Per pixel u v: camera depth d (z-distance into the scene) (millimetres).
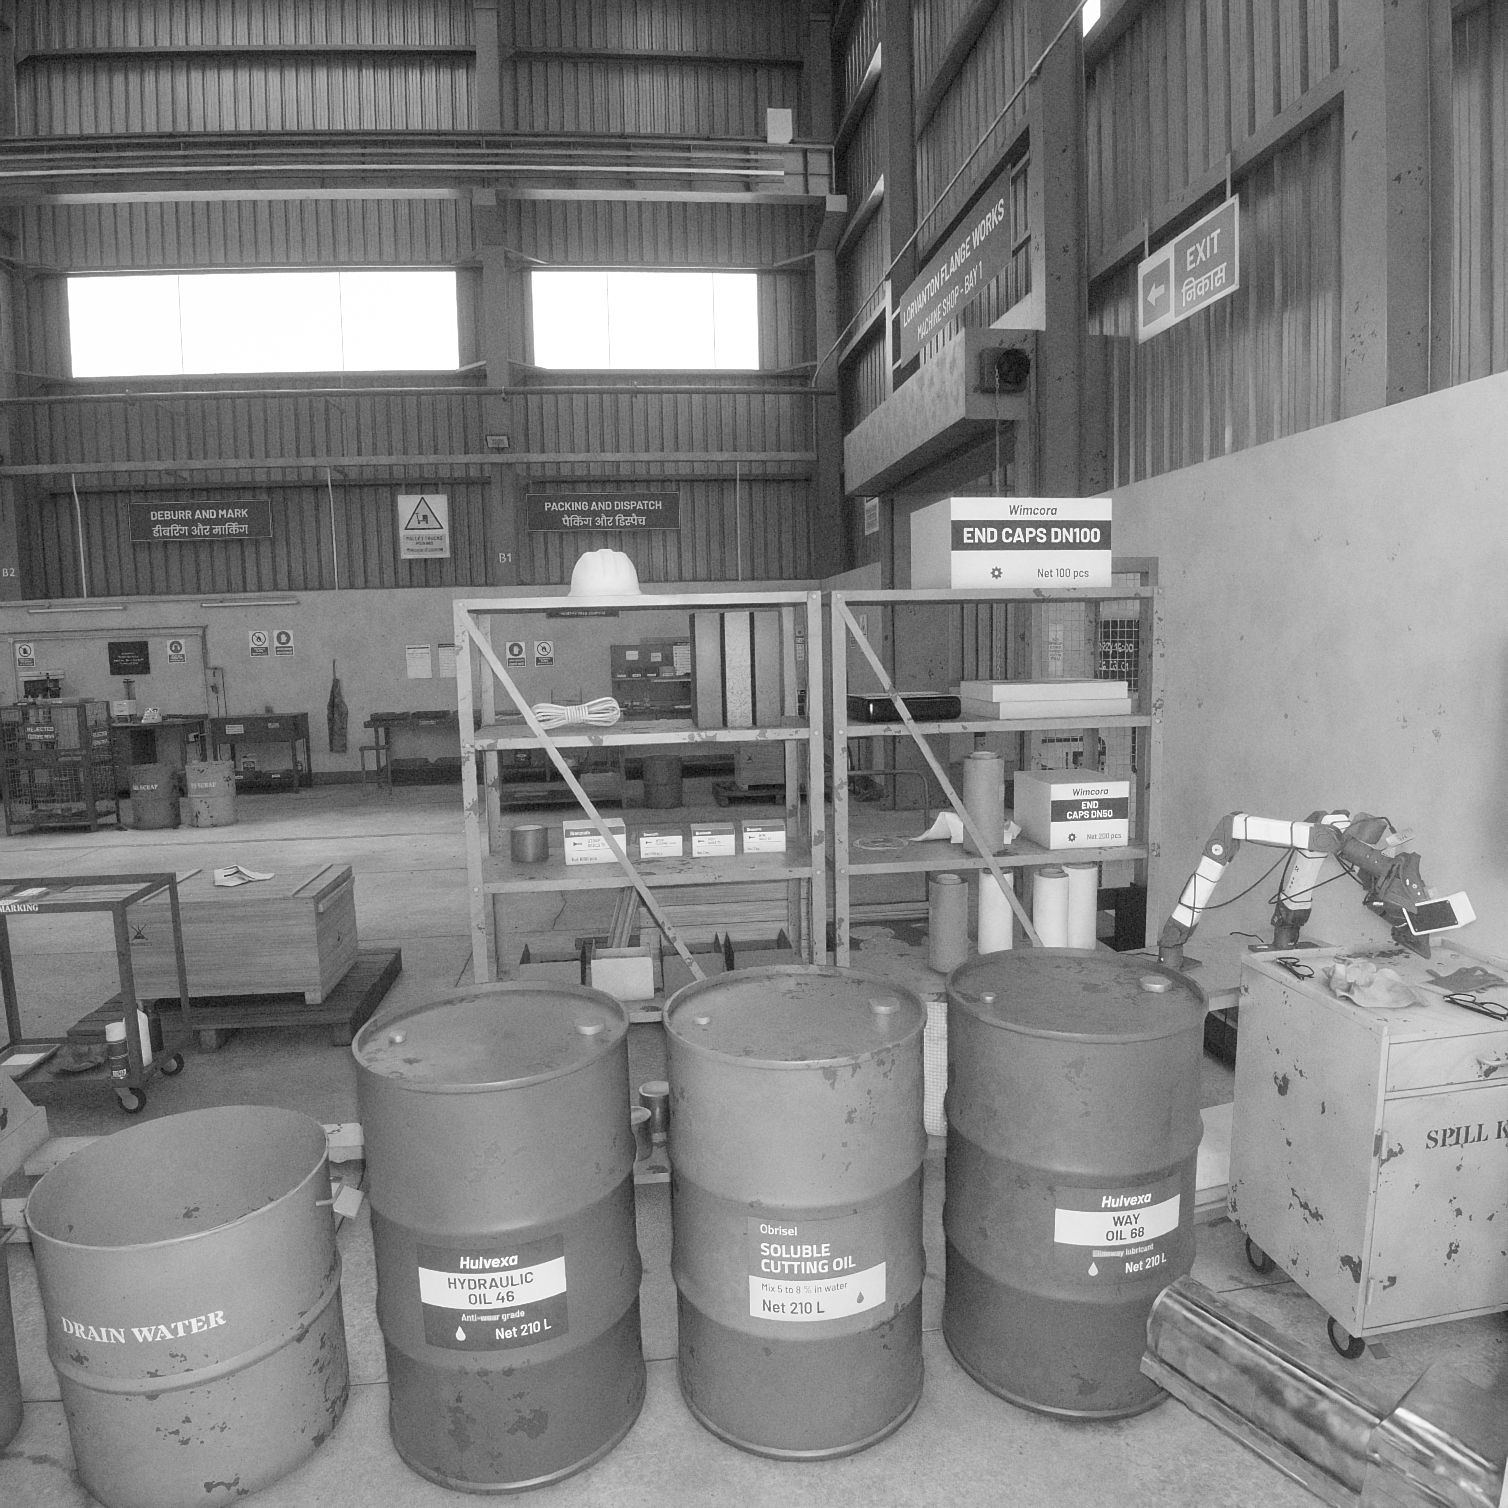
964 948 3075
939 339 9181
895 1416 2043
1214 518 4184
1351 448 3344
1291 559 3697
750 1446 1987
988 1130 2091
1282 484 3725
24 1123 3044
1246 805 4045
